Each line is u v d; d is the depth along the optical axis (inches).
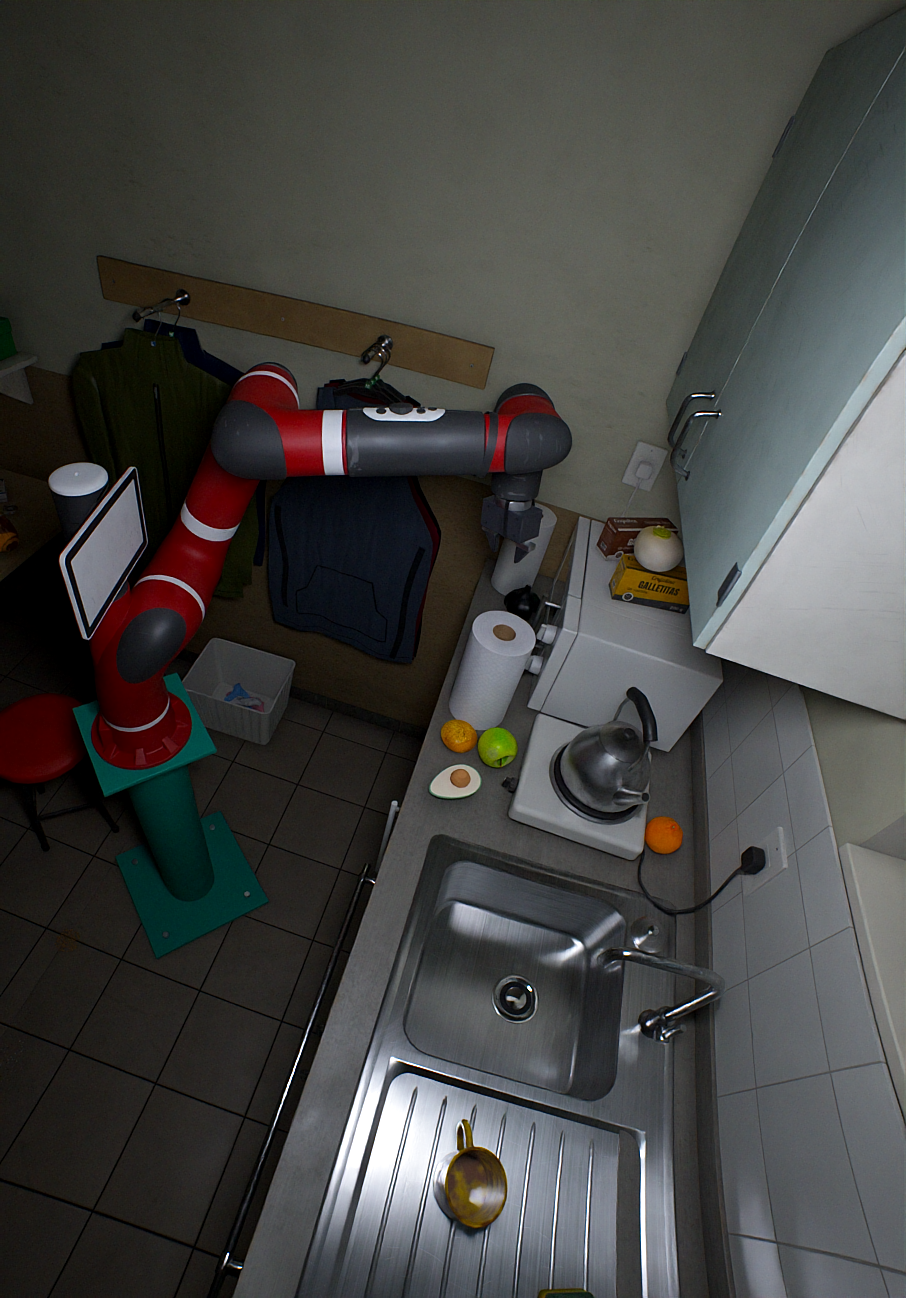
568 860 44.16
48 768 59.62
